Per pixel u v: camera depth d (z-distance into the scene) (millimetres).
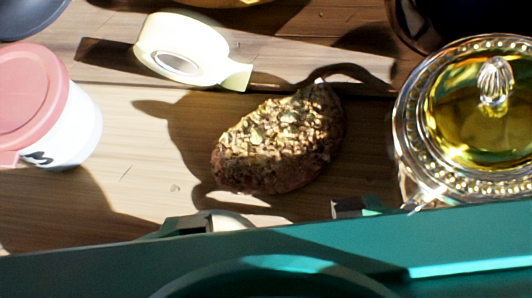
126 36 452
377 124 376
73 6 476
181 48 372
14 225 418
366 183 365
